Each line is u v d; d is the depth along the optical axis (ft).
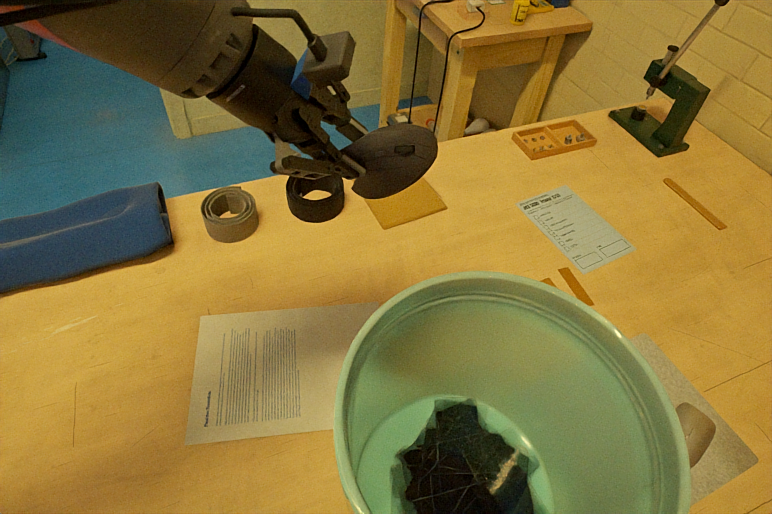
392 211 3.164
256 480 2.043
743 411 2.364
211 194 2.991
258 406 2.258
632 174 3.605
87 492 1.975
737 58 3.857
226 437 2.153
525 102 5.906
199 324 2.544
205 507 1.962
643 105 3.979
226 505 1.972
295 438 2.172
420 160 1.634
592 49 5.251
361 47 8.145
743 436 2.277
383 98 7.434
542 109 6.290
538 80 5.630
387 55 6.866
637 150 3.819
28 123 8.143
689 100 3.492
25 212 6.753
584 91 5.517
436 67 8.745
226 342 2.475
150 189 2.915
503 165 3.590
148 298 2.635
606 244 3.091
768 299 2.856
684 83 3.497
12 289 2.570
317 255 2.908
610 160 3.708
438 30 5.376
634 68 4.804
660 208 3.362
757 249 3.138
